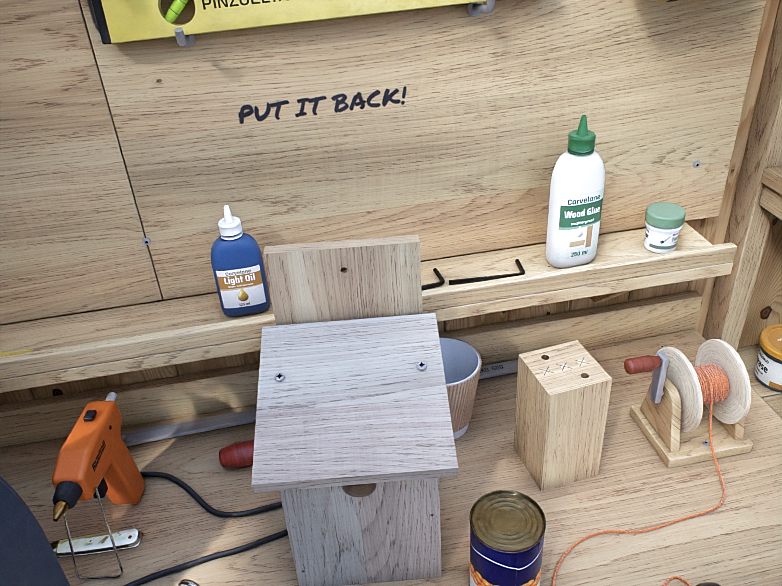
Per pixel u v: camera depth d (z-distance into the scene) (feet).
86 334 2.777
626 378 3.407
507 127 2.836
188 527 2.817
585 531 2.694
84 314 2.897
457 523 2.759
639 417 3.114
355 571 2.520
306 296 2.424
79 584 2.628
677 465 2.925
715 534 2.650
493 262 3.053
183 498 2.943
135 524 2.845
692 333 3.668
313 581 2.538
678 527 2.685
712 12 2.745
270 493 2.939
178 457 3.141
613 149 2.983
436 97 2.713
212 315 2.837
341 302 2.446
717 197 3.219
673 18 2.727
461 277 2.967
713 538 2.636
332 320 2.485
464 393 2.958
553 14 2.630
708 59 2.847
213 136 2.628
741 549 2.590
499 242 3.122
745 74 2.915
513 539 2.270
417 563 2.514
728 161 3.127
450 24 2.577
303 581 2.535
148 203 2.717
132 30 2.295
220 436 3.236
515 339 3.498
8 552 2.024
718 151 3.089
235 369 3.308
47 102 2.453
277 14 2.355
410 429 2.161
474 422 3.217
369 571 2.524
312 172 2.778
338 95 2.635
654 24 2.726
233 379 3.295
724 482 2.851
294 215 2.862
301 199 2.830
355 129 2.719
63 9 2.311
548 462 2.782
